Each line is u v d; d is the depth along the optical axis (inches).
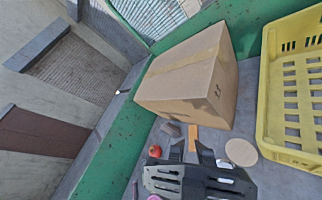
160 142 23.01
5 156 104.82
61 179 132.10
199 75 11.22
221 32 12.50
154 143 24.12
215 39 12.55
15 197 108.82
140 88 21.51
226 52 13.43
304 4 11.16
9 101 106.42
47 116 124.07
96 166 19.20
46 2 123.60
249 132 13.43
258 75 16.13
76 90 141.66
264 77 9.81
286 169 10.09
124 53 176.55
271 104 13.01
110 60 170.71
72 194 16.94
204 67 11.32
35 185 117.85
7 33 105.66
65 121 134.65
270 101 13.23
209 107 10.63
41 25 120.95
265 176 10.74
